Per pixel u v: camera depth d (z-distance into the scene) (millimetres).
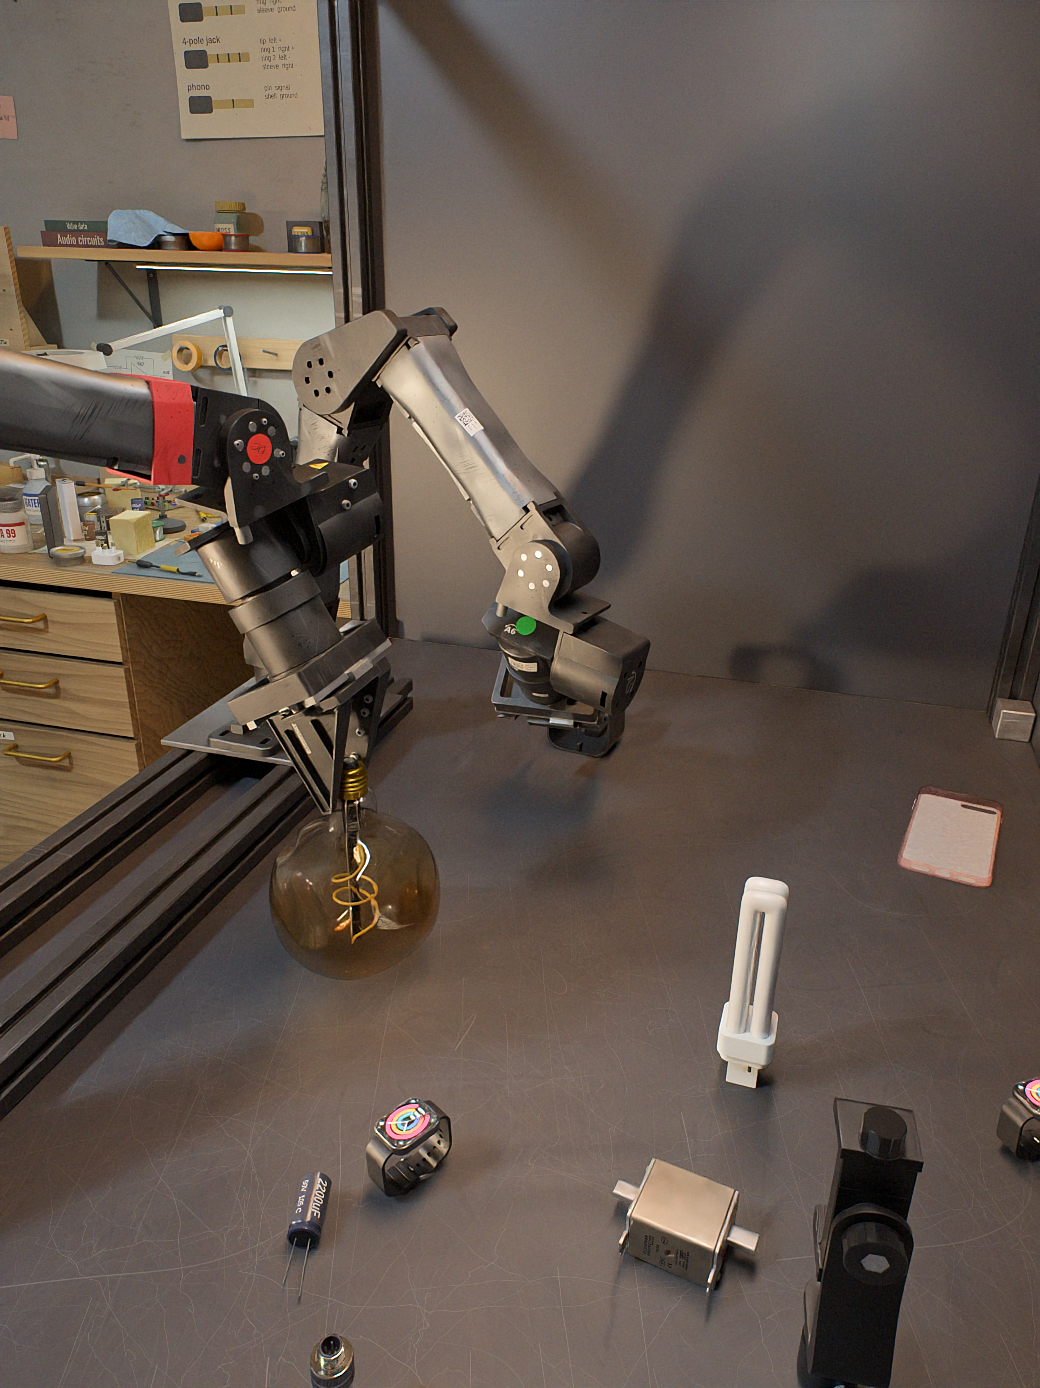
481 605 1400
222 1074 682
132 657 1859
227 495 622
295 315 2128
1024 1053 714
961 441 1148
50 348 2230
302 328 2134
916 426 1156
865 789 1064
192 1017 732
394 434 1342
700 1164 621
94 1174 608
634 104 1117
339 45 1147
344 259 1240
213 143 2039
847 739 1175
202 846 867
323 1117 649
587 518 1309
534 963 793
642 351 1211
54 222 2005
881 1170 426
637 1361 511
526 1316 531
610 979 777
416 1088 673
